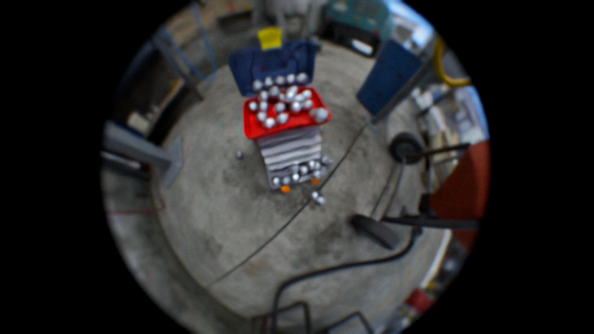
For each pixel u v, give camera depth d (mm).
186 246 330
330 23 797
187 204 413
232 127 534
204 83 712
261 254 381
